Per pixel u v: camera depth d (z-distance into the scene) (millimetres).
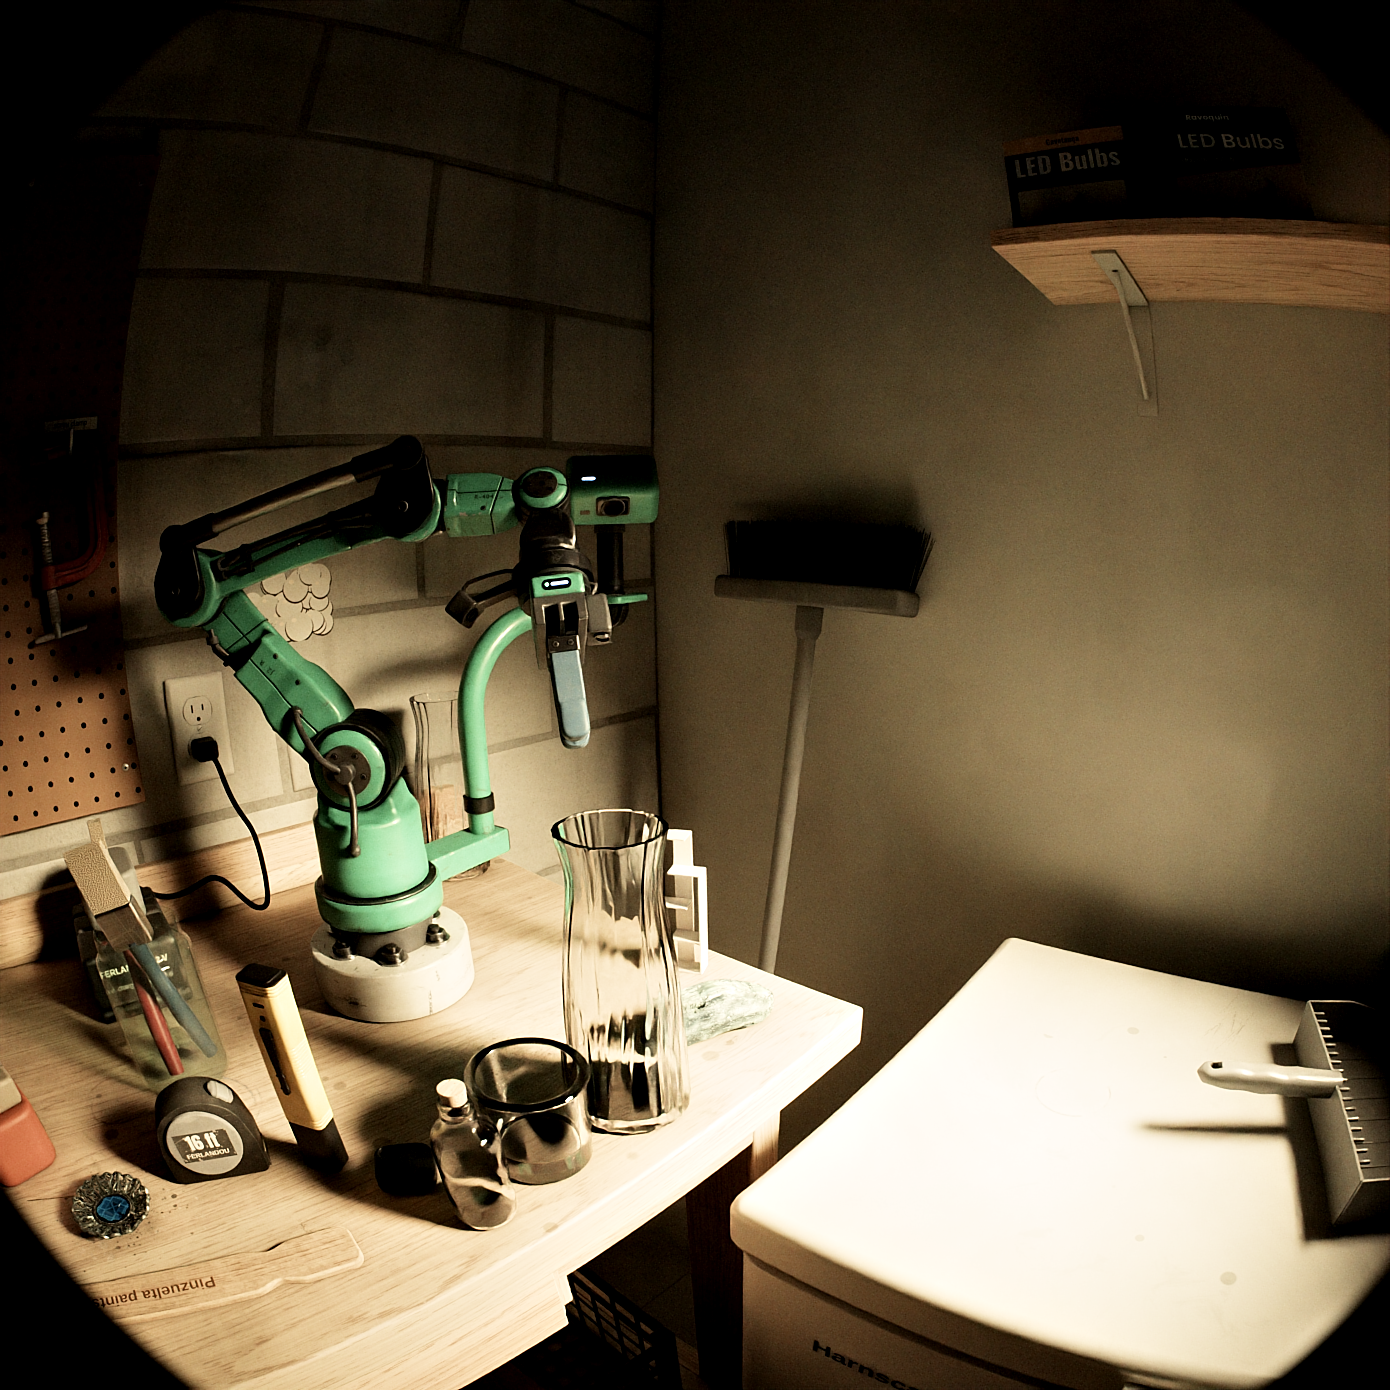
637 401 1123
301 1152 378
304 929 694
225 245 610
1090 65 615
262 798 766
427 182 781
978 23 680
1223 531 678
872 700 992
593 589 551
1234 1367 229
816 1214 429
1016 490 822
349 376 775
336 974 545
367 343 782
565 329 999
